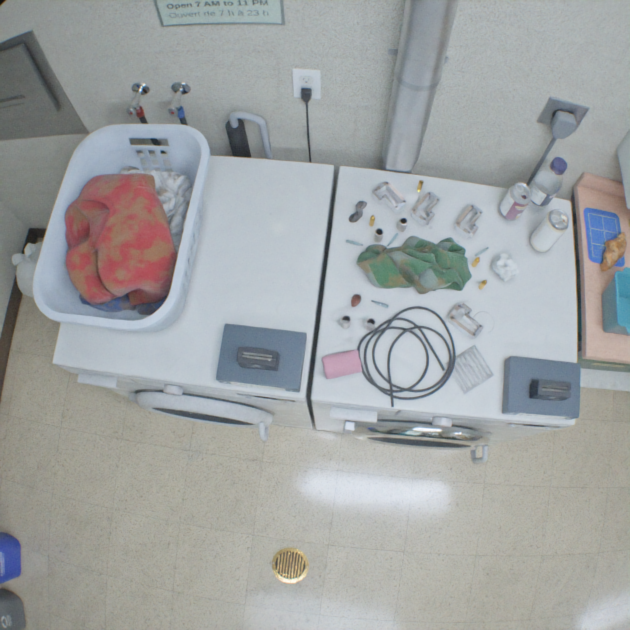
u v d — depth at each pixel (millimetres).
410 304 1390
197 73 1277
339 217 1453
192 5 1022
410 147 1344
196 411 1566
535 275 1409
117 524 2122
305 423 1971
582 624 1968
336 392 1335
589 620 1970
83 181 1280
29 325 2345
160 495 2156
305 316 1384
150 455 2198
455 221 1449
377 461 2189
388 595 2047
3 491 2145
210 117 1470
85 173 1283
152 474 2178
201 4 1020
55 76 1258
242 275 1413
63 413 2241
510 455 2186
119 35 1117
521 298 1393
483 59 1103
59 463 2185
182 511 2140
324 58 1189
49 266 1187
